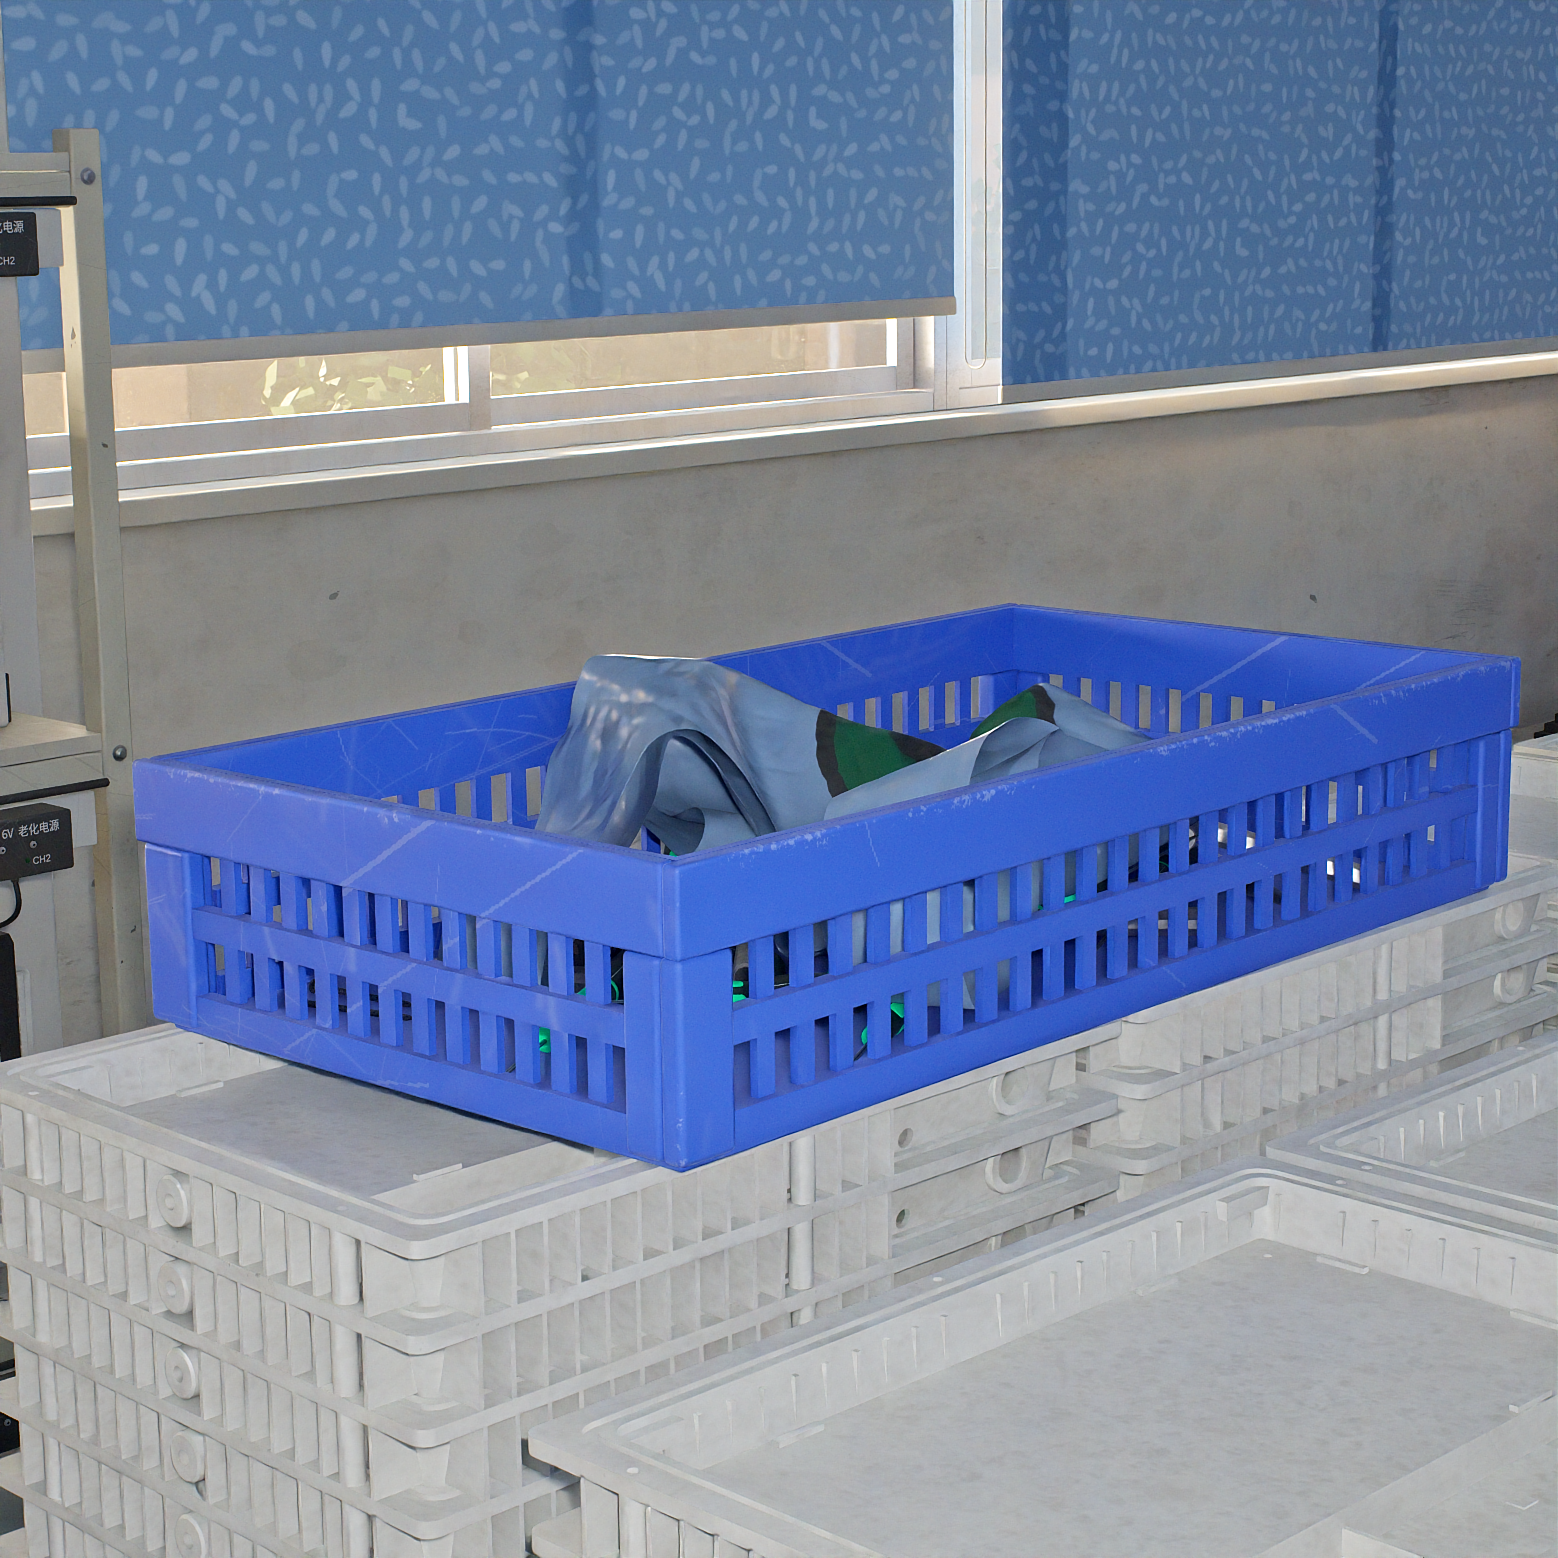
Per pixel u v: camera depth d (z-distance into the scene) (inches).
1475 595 231.28
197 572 148.31
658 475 169.34
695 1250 42.27
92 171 103.14
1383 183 211.91
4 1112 45.69
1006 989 49.36
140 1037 48.12
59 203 101.75
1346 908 52.69
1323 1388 39.19
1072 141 187.59
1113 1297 42.47
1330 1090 53.13
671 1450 36.72
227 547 149.38
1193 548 205.28
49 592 142.55
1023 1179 48.06
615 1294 41.88
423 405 161.32
